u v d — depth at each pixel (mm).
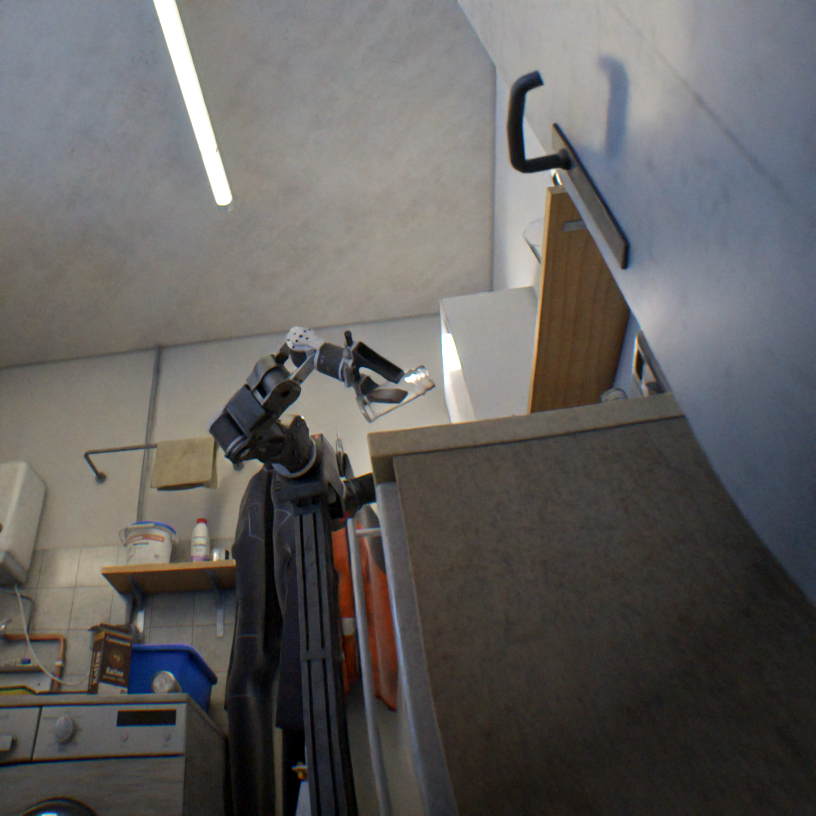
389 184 2617
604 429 879
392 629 2136
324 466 1494
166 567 2275
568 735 662
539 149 1972
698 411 593
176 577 2307
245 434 1261
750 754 653
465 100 2378
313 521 1447
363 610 845
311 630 1276
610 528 783
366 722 1967
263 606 2171
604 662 692
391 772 1880
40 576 2535
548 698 680
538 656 705
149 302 3074
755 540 747
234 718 1899
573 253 1372
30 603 2459
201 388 3044
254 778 1803
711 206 505
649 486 808
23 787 1575
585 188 790
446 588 779
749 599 714
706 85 477
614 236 724
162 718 1601
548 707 676
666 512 781
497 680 698
